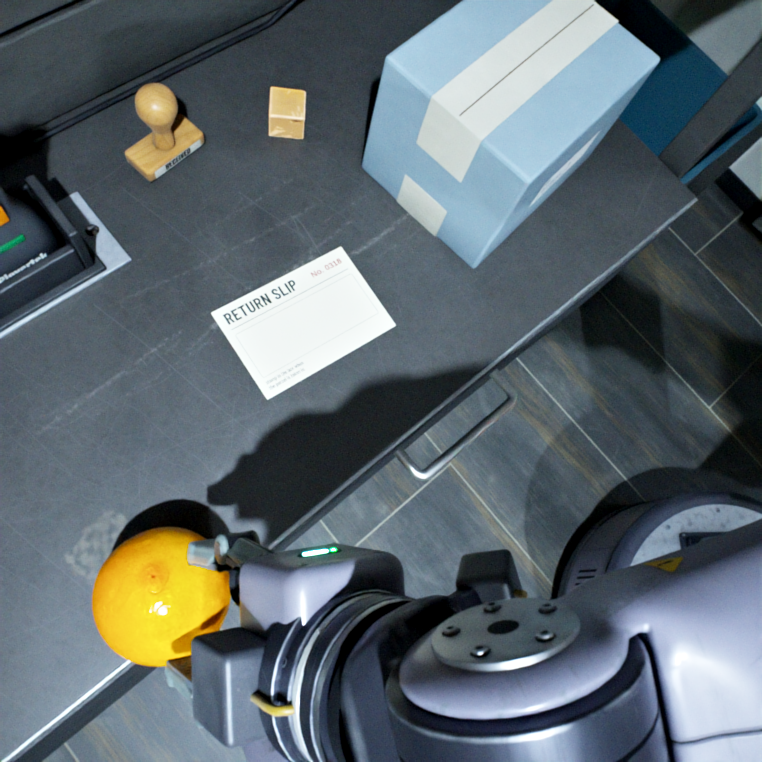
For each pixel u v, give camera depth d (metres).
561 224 0.606
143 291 0.520
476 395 1.515
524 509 1.447
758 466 1.576
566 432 1.522
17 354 0.488
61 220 0.466
